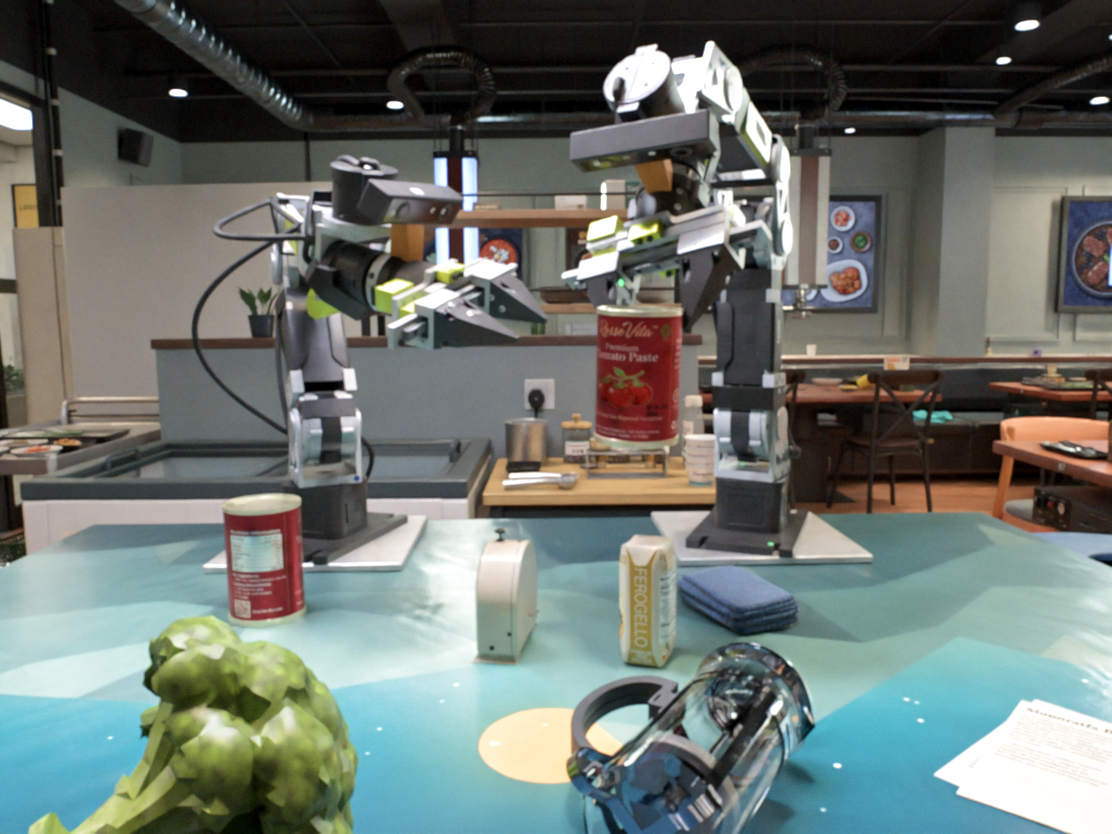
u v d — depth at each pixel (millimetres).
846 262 6746
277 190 2956
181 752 329
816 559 938
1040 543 1015
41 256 4555
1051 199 6743
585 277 743
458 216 2387
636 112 678
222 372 2340
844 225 6709
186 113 6690
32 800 480
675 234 695
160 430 2477
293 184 2952
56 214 5079
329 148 6720
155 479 1747
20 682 640
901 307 6845
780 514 1000
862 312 6779
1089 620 754
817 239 4937
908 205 6728
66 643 719
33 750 537
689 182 727
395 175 749
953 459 5747
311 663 677
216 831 324
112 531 1110
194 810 330
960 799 476
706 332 6892
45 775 507
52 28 4796
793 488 4730
